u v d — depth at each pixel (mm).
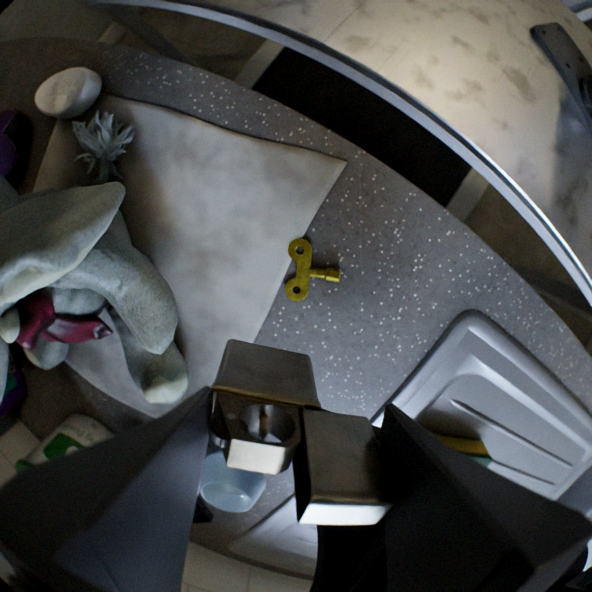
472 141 195
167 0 170
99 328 207
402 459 76
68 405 312
